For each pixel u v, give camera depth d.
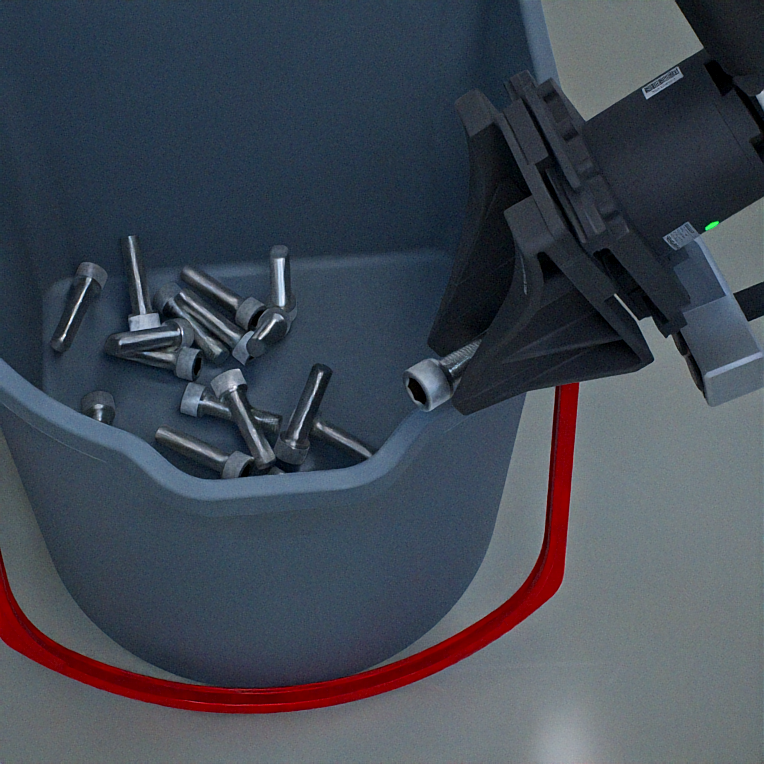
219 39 0.965
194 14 0.950
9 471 1.017
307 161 1.040
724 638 0.964
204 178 1.041
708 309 0.697
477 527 0.907
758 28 0.561
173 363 1.034
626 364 0.674
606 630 0.965
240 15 0.954
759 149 0.623
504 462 0.888
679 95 0.620
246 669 0.915
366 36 0.975
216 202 1.056
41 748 0.921
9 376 0.736
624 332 0.651
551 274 0.630
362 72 0.994
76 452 0.758
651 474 1.023
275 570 0.814
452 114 1.022
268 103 1.003
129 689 0.905
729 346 0.686
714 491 1.017
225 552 0.798
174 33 0.958
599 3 1.247
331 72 0.991
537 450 1.031
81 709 0.934
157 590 0.851
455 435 0.775
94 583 0.893
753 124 0.610
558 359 0.686
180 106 0.997
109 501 0.785
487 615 0.931
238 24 0.959
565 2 1.247
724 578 0.985
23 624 0.895
